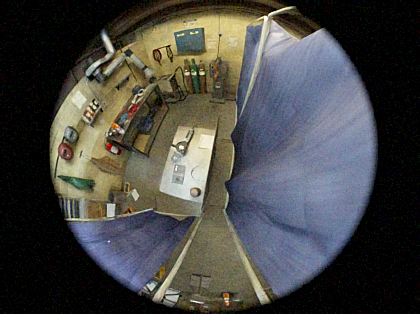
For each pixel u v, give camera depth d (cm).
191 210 151.5
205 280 71.3
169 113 238.2
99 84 62.9
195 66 178.6
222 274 84.9
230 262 101.6
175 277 72.3
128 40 70.8
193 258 106.8
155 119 220.6
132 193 156.5
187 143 100.3
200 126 218.2
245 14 48.1
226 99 254.2
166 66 187.3
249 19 57.5
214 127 216.5
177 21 68.2
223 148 197.0
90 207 52.9
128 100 148.4
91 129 76.3
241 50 134.3
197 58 168.7
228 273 85.8
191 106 244.8
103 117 99.3
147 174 176.1
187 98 259.5
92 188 75.4
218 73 168.9
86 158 66.8
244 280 68.6
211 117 227.9
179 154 99.2
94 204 64.9
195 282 66.0
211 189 166.9
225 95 261.7
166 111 229.4
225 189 166.5
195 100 254.3
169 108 239.1
